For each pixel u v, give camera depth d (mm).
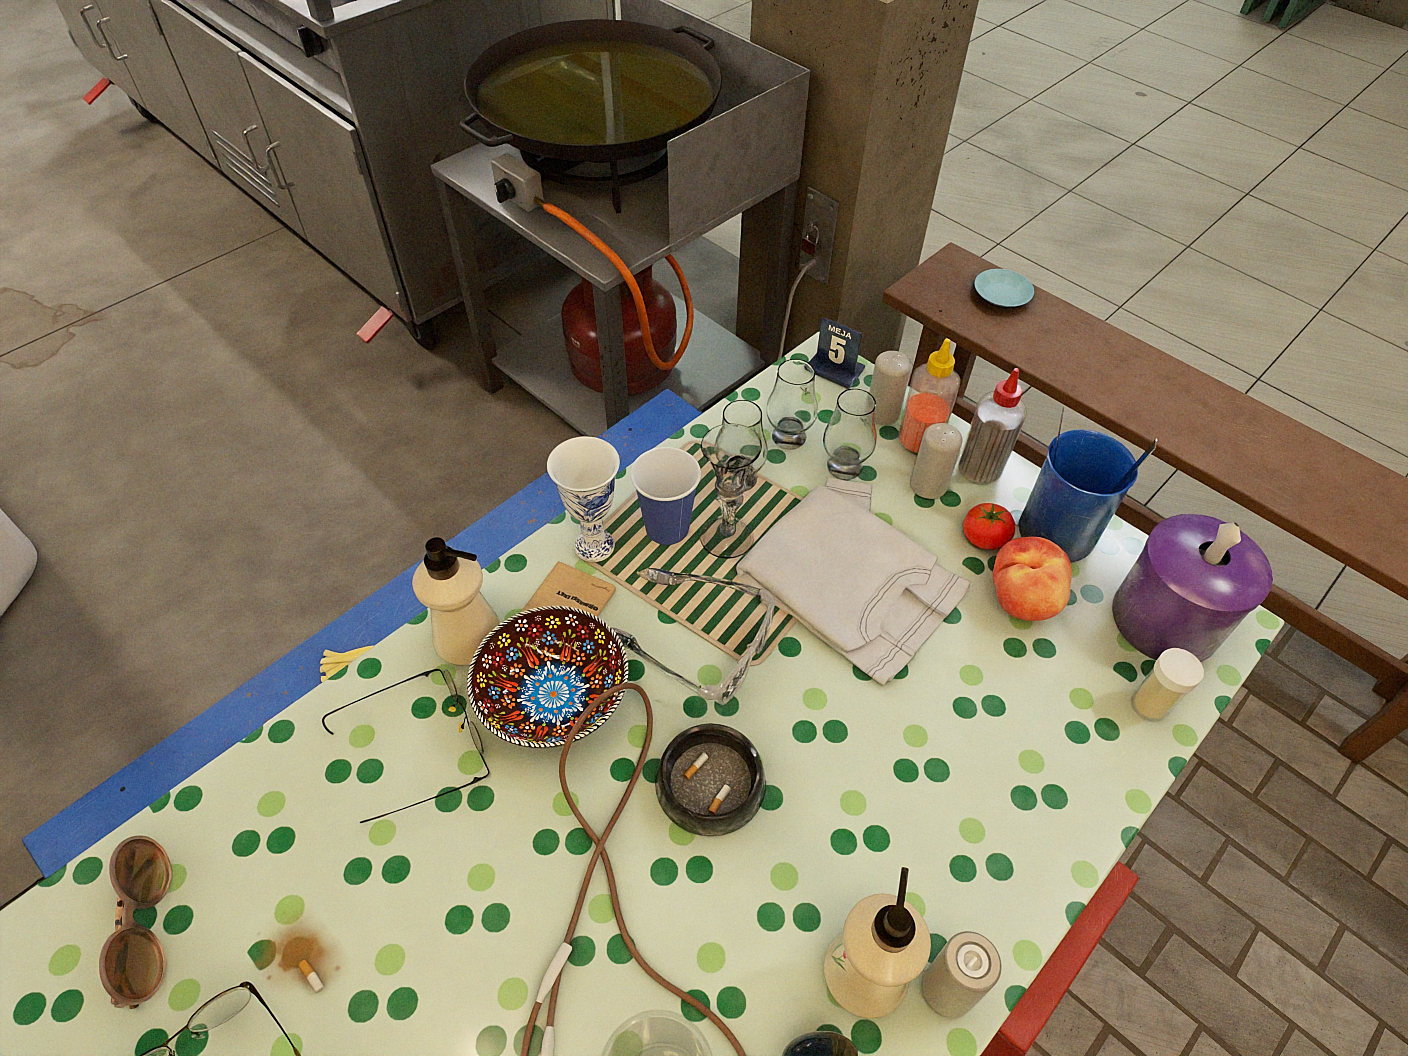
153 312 2462
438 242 2103
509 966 817
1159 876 1614
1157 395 1716
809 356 1314
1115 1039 1457
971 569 1093
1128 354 1784
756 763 907
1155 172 2992
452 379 2330
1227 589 930
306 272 2579
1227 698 996
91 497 2073
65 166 2874
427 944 827
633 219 1745
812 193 1895
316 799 906
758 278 2177
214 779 915
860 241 1935
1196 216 2845
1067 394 1714
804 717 971
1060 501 1030
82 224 2693
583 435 2223
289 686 1312
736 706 977
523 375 2194
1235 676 1013
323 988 800
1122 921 1567
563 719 949
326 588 1939
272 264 2597
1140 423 1671
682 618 1039
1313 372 2421
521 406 2278
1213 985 1508
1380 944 1551
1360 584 2006
